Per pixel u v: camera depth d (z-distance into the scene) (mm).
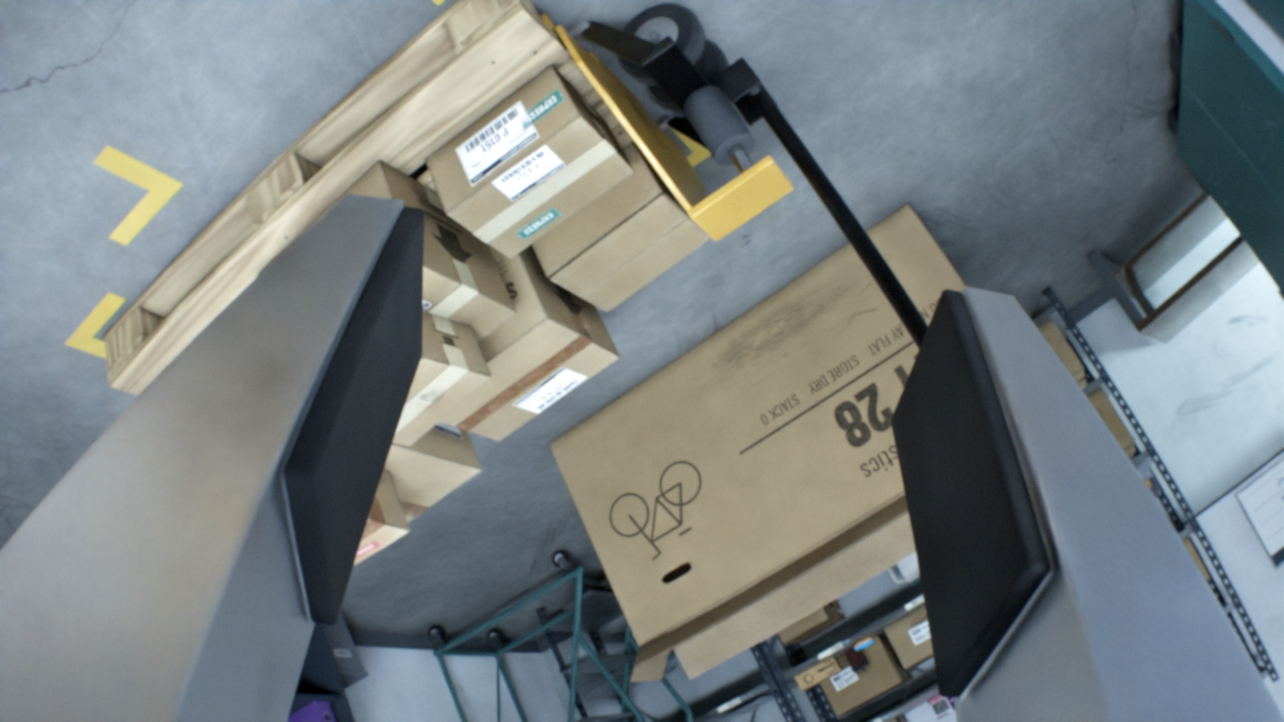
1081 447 67
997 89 2609
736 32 2016
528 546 4086
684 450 3086
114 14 1321
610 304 2154
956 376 77
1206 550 3521
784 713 4198
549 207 1797
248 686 52
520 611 4833
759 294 3062
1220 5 2231
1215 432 4057
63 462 2220
